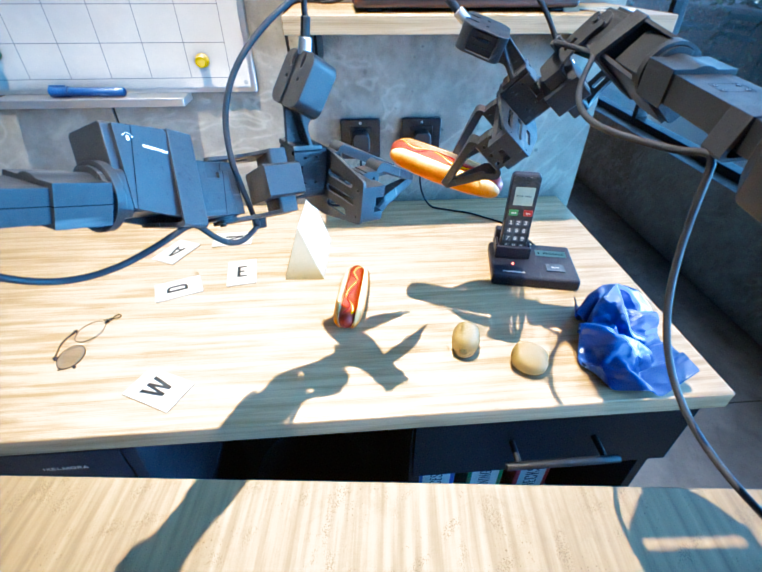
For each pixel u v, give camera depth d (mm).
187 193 309
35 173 235
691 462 1279
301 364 597
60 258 806
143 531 438
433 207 972
